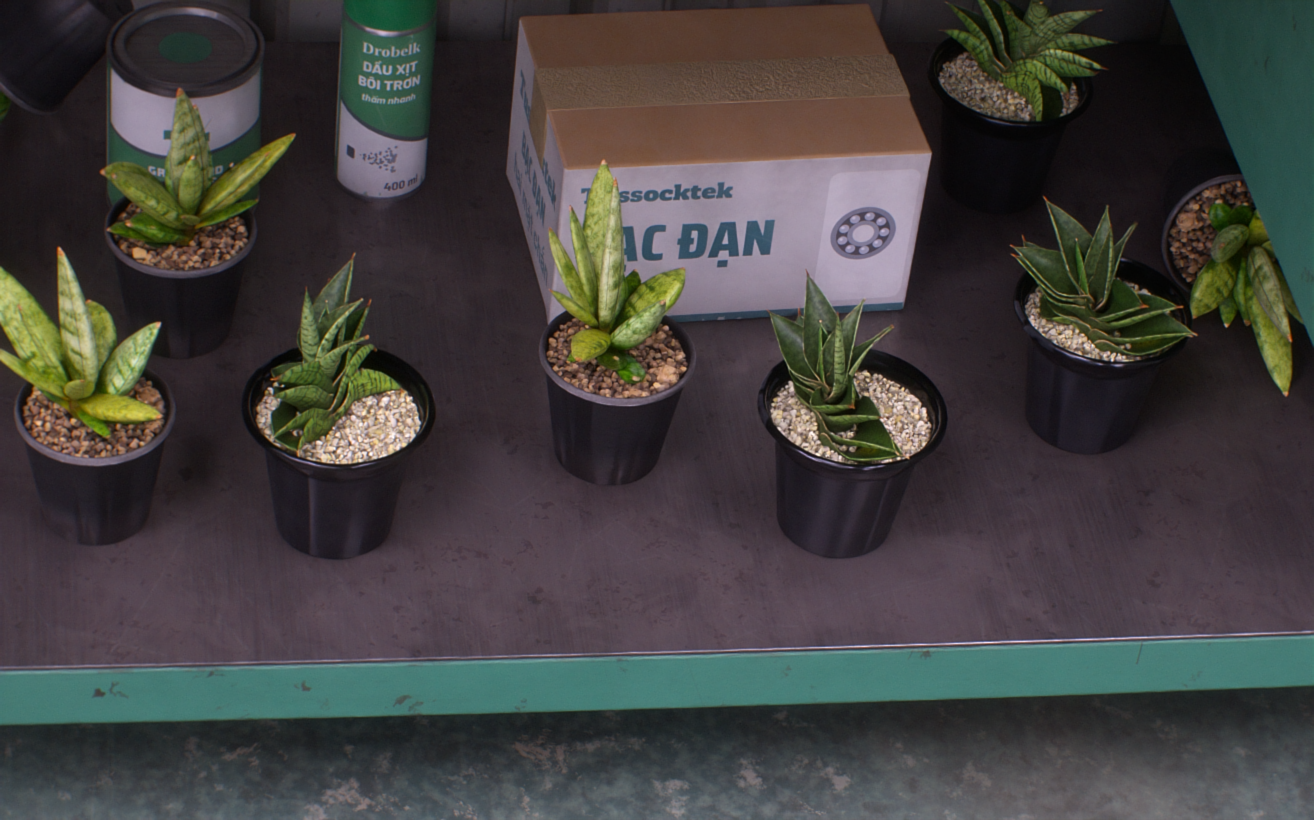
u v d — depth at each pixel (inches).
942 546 90.58
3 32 94.82
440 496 89.88
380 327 94.58
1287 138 87.85
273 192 98.43
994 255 99.90
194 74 93.83
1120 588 90.14
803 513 88.93
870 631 87.95
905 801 93.08
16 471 88.78
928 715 95.56
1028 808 93.37
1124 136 104.95
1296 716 97.07
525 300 96.10
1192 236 98.24
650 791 92.34
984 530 91.21
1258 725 96.64
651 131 93.24
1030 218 101.39
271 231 97.13
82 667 84.01
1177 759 95.33
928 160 94.13
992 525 91.39
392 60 95.42
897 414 88.98
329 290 85.82
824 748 94.21
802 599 88.54
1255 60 90.11
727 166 92.75
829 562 89.66
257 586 86.70
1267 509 93.06
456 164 100.29
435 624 86.43
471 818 90.91
